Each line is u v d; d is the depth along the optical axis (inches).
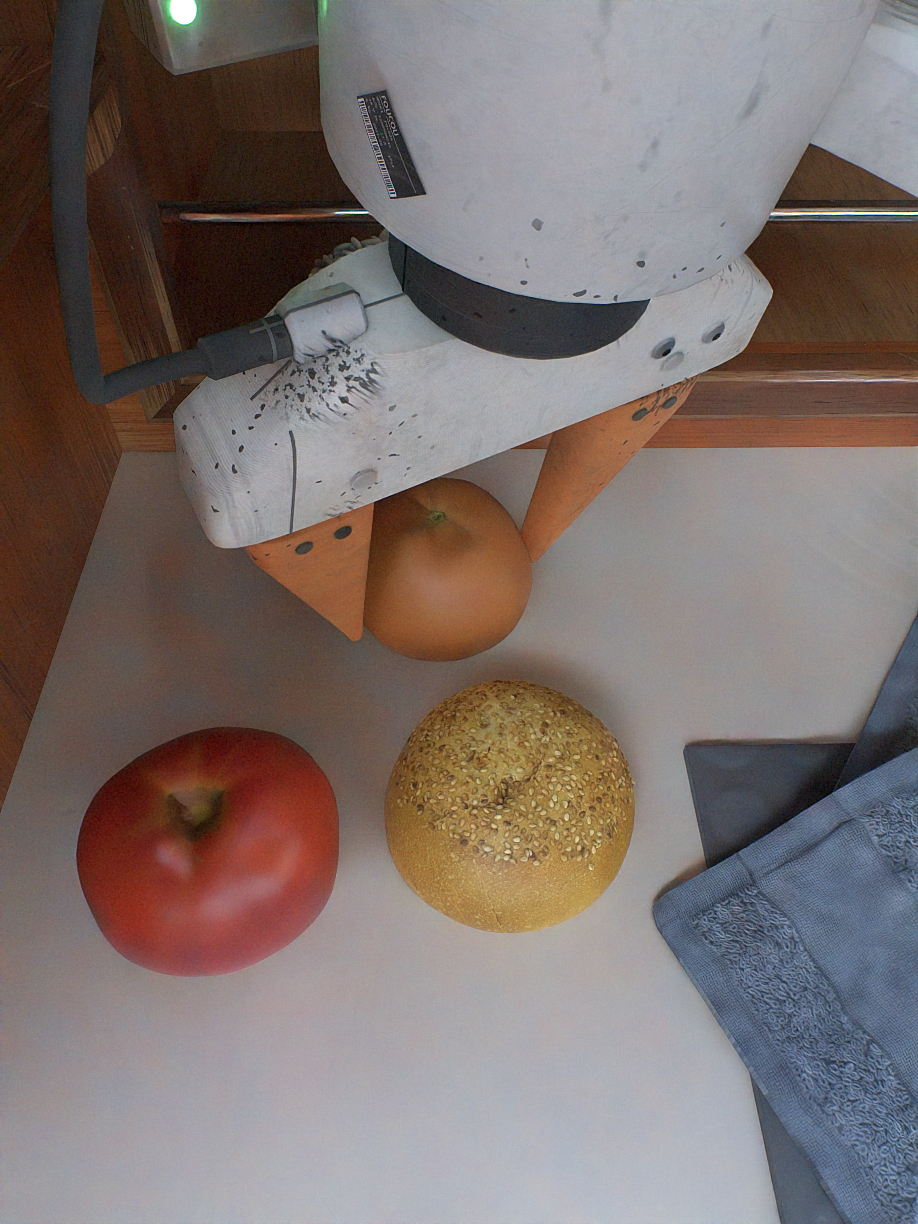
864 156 5.57
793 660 12.01
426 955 9.47
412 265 5.89
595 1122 8.48
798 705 11.55
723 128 4.07
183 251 17.76
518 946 9.53
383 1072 8.74
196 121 19.20
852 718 11.43
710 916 9.46
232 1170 8.20
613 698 11.59
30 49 7.44
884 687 11.44
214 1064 8.77
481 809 9.10
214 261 17.52
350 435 6.42
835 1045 8.63
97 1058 8.80
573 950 9.51
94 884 7.97
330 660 11.94
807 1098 8.34
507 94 3.93
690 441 14.64
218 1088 8.64
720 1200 8.09
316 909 8.52
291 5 6.62
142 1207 8.02
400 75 4.15
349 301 5.91
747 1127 8.46
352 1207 8.03
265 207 12.00
